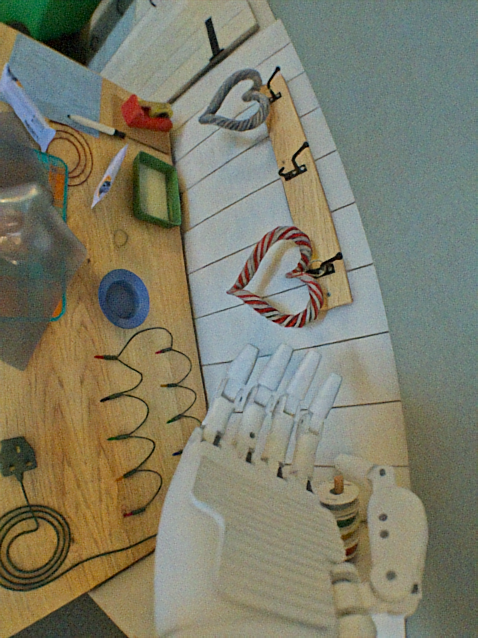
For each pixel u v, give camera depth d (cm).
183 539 7.4
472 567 20.9
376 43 24.0
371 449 40.9
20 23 90.3
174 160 72.5
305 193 47.1
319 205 45.5
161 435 50.7
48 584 27.7
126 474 42.3
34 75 41.6
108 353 46.3
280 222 52.3
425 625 29.4
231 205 59.8
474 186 18.1
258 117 47.0
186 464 11.1
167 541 7.6
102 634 78.7
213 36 63.2
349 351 44.1
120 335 49.1
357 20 25.5
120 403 45.8
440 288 25.9
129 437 45.0
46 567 28.4
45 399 36.0
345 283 43.0
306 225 47.1
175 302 61.8
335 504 32.9
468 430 23.0
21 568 26.1
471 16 12.5
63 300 41.5
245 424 15.4
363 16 24.1
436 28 15.8
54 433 35.7
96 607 81.7
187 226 68.2
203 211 64.9
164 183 66.1
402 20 18.9
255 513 9.2
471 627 19.7
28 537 28.2
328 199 46.4
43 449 33.8
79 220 46.6
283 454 14.9
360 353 43.0
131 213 56.8
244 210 57.6
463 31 13.6
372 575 7.4
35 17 87.5
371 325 42.0
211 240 63.2
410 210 28.5
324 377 46.7
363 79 29.4
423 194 25.3
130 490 42.5
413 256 30.0
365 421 41.9
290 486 12.6
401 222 31.0
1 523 26.4
